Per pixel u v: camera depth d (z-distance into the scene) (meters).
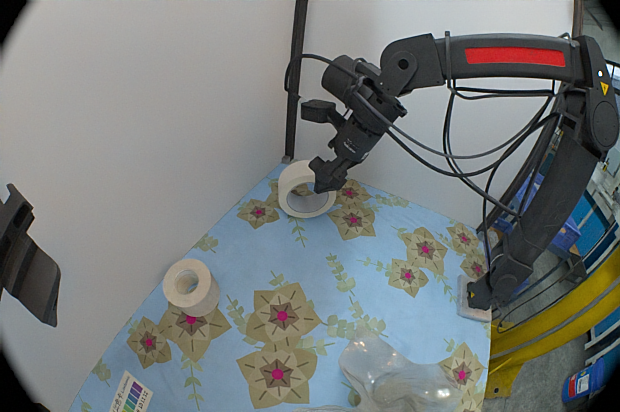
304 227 0.408
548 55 0.074
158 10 0.117
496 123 0.296
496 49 0.115
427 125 0.377
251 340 0.241
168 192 0.251
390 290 0.322
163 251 0.269
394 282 0.334
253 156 0.429
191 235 0.326
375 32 0.307
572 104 0.086
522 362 0.422
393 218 0.454
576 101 0.077
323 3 0.301
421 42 0.159
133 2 0.085
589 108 0.056
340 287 0.321
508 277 0.199
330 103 0.307
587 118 0.063
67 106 0.081
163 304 0.248
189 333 0.227
